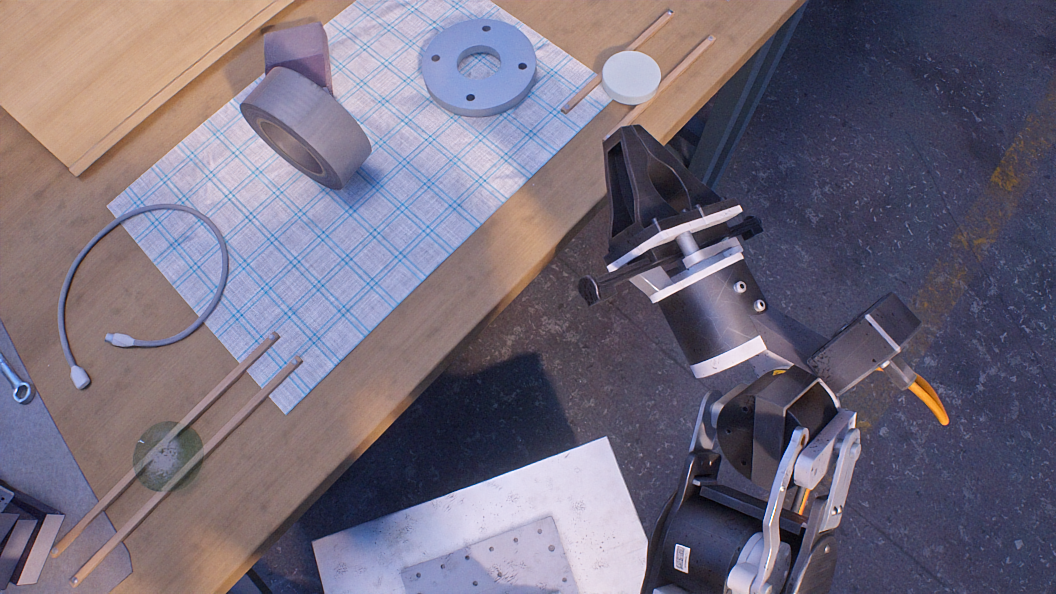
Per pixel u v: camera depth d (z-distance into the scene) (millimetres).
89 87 639
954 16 1724
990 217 1491
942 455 1295
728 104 1039
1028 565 1205
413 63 705
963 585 1200
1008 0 1748
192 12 676
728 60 698
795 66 1664
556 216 634
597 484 854
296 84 546
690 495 361
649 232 323
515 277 612
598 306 1440
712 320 329
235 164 666
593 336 1415
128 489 550
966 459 1290
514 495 852
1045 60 1665
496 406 1366
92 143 662
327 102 552
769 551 299
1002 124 1588
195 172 664
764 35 718
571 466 864
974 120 1594
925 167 1545
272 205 646
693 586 336
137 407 577
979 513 1249
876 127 1590
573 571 815
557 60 701
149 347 598
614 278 312
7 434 566
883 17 1723
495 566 811
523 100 683
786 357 316
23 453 560
